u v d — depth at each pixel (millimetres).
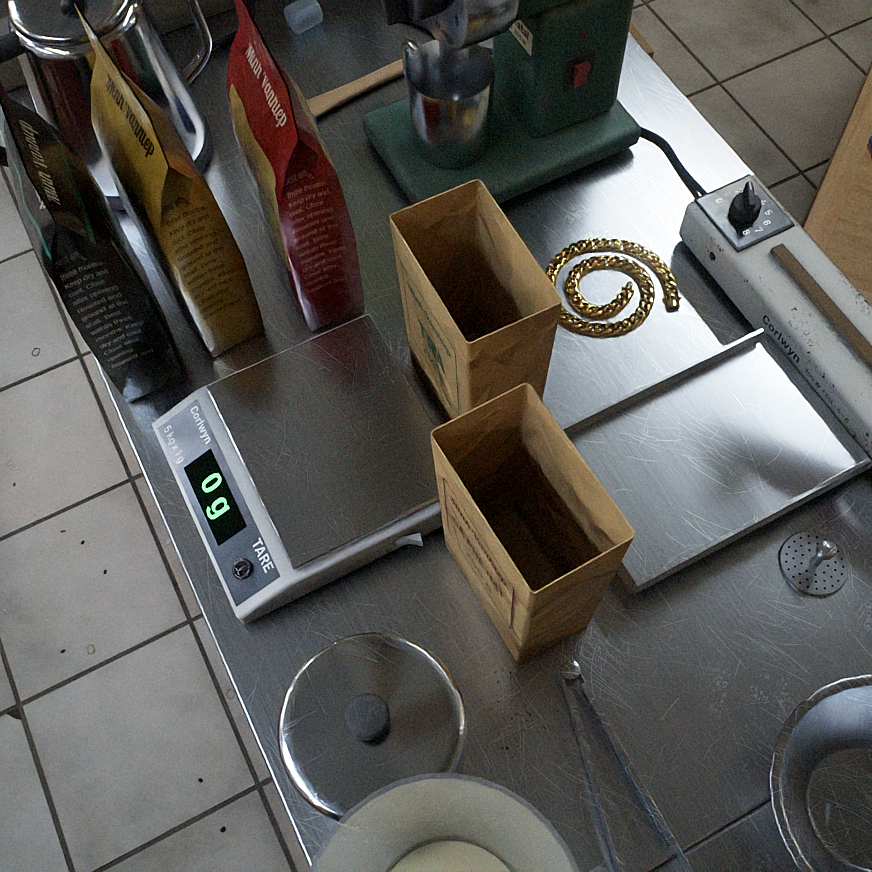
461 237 718
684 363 821
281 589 700
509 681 704
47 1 779
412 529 724
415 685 575
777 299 788
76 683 1575
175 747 1525
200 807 1484
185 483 753
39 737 1538
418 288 671
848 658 705
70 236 649
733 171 914
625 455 757
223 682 1569
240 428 747
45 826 1477
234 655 718
